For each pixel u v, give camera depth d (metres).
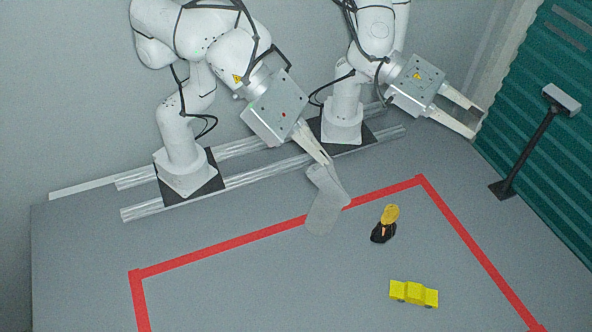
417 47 1.487
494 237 1.178
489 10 1.501
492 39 1.576
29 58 0.982
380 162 1.351
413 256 1.135
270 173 1.286
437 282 1.088
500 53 1.658
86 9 0.956
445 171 1.332
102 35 1.012
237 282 1.078
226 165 1.331
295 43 1.260
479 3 1.455
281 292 1.062
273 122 0.764
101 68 1.070
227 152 1.326
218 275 1.089
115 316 1.015
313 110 1.502
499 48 1.633
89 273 1.086
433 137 1.429
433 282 1.087
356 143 1.348
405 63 0.891
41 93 1.054
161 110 1.034
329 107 1.352
